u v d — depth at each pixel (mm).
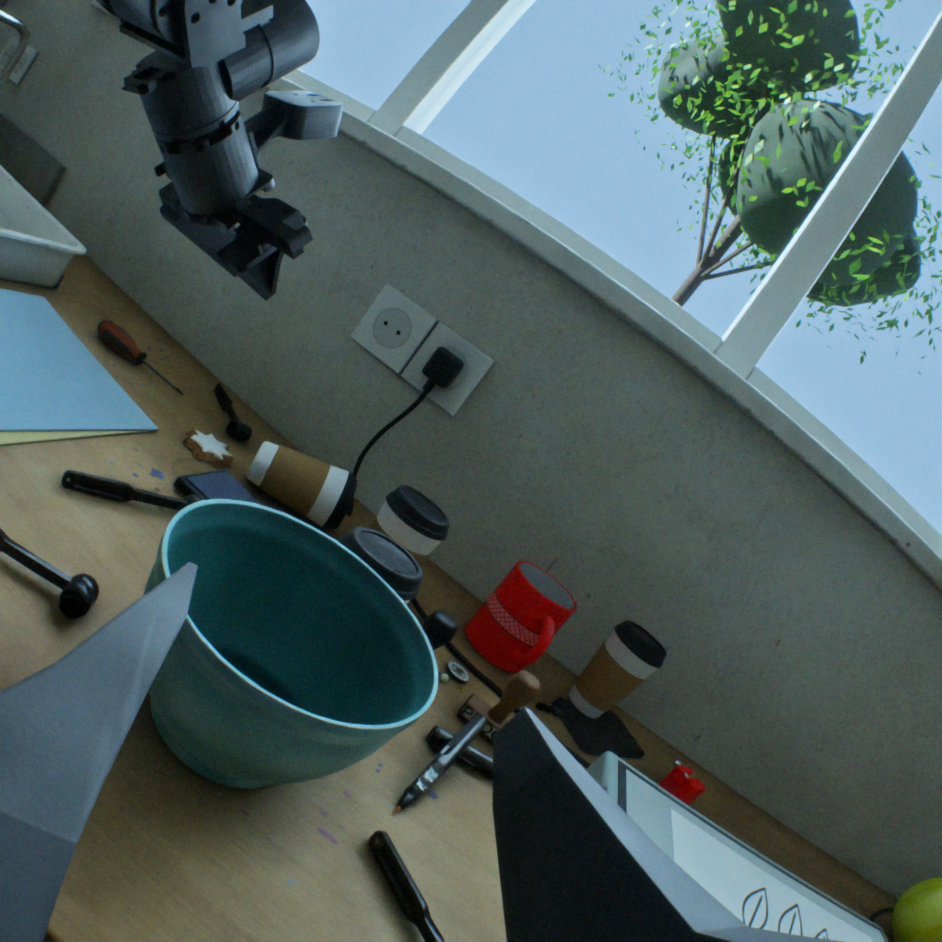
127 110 817
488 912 307
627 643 598
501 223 681
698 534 689
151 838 223
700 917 72
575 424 710
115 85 821
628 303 659
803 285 765
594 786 98
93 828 206
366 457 766
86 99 837
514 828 100
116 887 189
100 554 364
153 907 192
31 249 571
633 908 76
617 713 695
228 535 339
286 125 362
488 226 712
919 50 686
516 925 89
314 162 753
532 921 87
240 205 360
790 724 678
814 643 666
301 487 590
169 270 812
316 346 770
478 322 724
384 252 742
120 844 209
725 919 74
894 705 646
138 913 185
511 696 473
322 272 761
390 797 355
